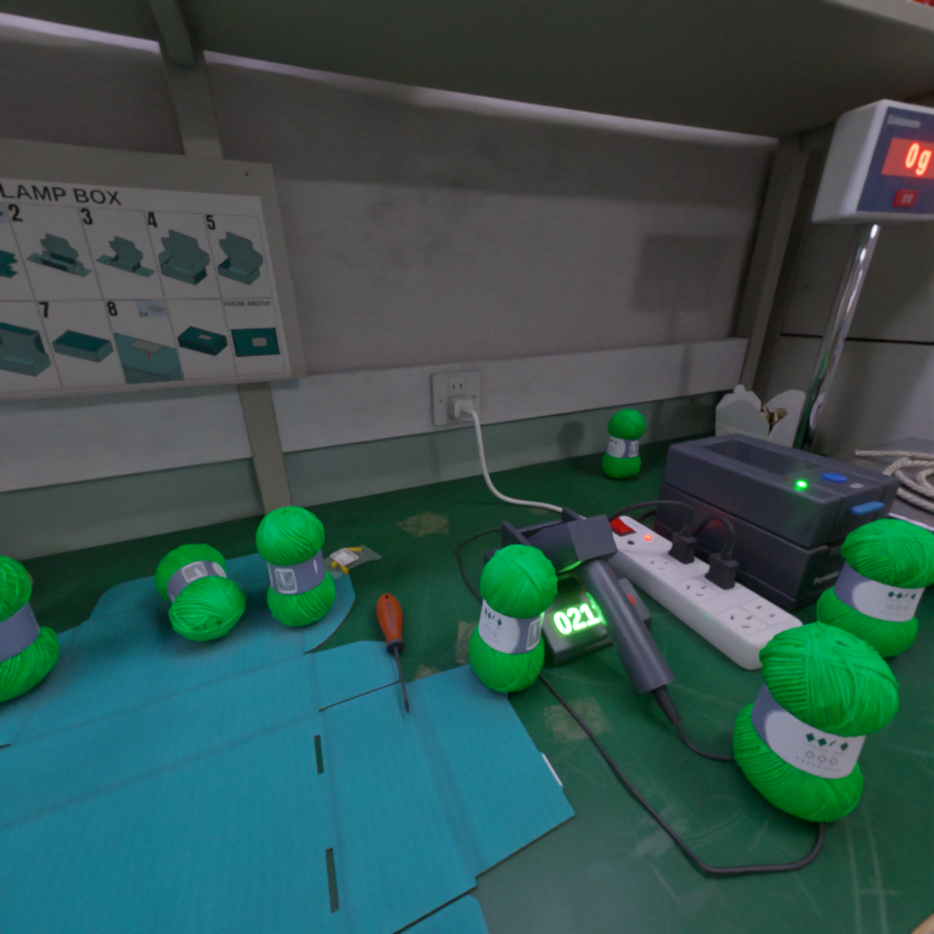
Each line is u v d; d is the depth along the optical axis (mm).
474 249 705
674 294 893
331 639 444
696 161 808
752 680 390
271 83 542
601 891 257
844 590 415
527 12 438
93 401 538
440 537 624
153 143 520
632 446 773
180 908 253
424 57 515
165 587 461
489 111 646
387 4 422
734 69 566
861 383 850
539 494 750
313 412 643
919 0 562
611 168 749
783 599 468
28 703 382
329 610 480
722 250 902
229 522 679
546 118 680
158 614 482
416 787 308
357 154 600
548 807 295
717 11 448
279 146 565
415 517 681
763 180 882
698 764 322
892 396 811
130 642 444
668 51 517
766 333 990
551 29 467
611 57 526
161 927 246
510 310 765
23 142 442
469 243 698
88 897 259
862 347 840
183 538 637
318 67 533
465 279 715
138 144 515
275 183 576
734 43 507
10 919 252
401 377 676
